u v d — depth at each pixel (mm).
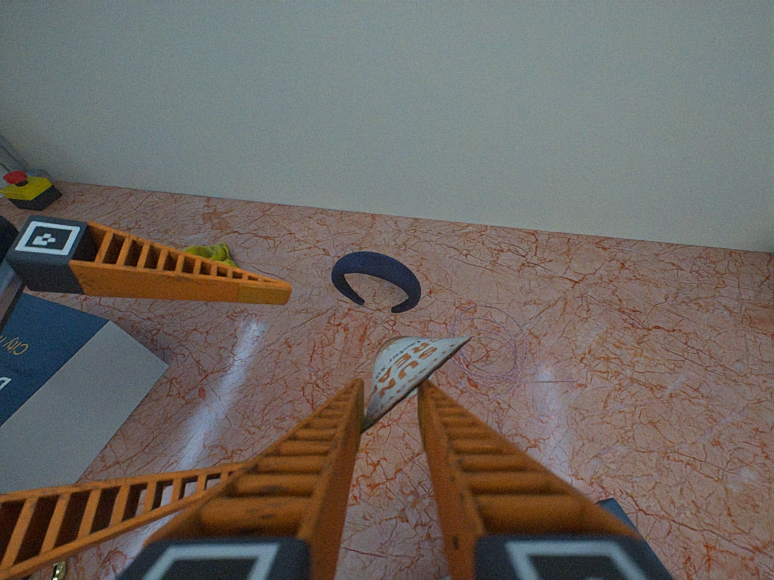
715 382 515
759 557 386
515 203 701
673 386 513
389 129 627
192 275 182
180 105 671
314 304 629
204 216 805
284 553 54
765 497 422
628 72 494
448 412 117
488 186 682
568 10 454
